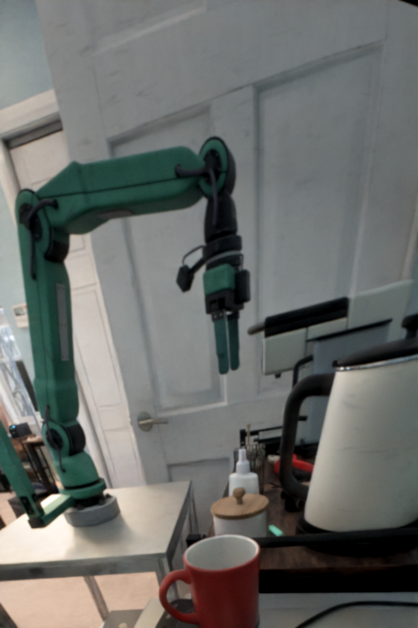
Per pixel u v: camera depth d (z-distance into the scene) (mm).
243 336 1087
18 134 1734
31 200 598
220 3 762
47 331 704
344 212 910
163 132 899
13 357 4271
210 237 560
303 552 488
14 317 2163
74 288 2042
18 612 2111
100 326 2122
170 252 1014
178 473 1401
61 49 845
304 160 874
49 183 577
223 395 1202
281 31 771
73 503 913
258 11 760
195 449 1320
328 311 768
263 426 1224
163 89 852
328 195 898
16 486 727
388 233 914
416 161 842
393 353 345
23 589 2360
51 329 701
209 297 579
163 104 865
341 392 391
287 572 462
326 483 440
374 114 819
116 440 2517
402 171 854
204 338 1112
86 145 930
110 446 2555
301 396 456
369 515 425
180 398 1230
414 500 422
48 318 689
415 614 374
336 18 746
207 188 530
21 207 605
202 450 1317
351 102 813
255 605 340
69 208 586
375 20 737
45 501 1224
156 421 1230
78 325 2144
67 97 889
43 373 757
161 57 825
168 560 757
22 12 1481
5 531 1001
